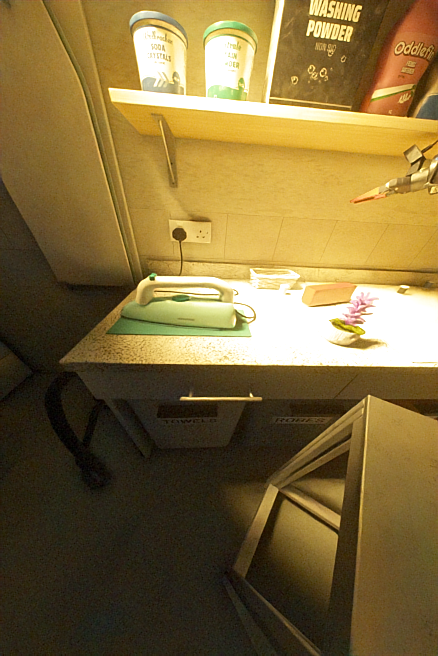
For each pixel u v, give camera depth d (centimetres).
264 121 43.5
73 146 52.6
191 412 53.5
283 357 39.5
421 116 46.9
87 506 74.2
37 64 43.4
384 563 16.9
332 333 43.5
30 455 88.2
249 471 87.3
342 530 21.2
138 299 44.2
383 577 16.2
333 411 56.2
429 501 20.9
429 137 46.4
